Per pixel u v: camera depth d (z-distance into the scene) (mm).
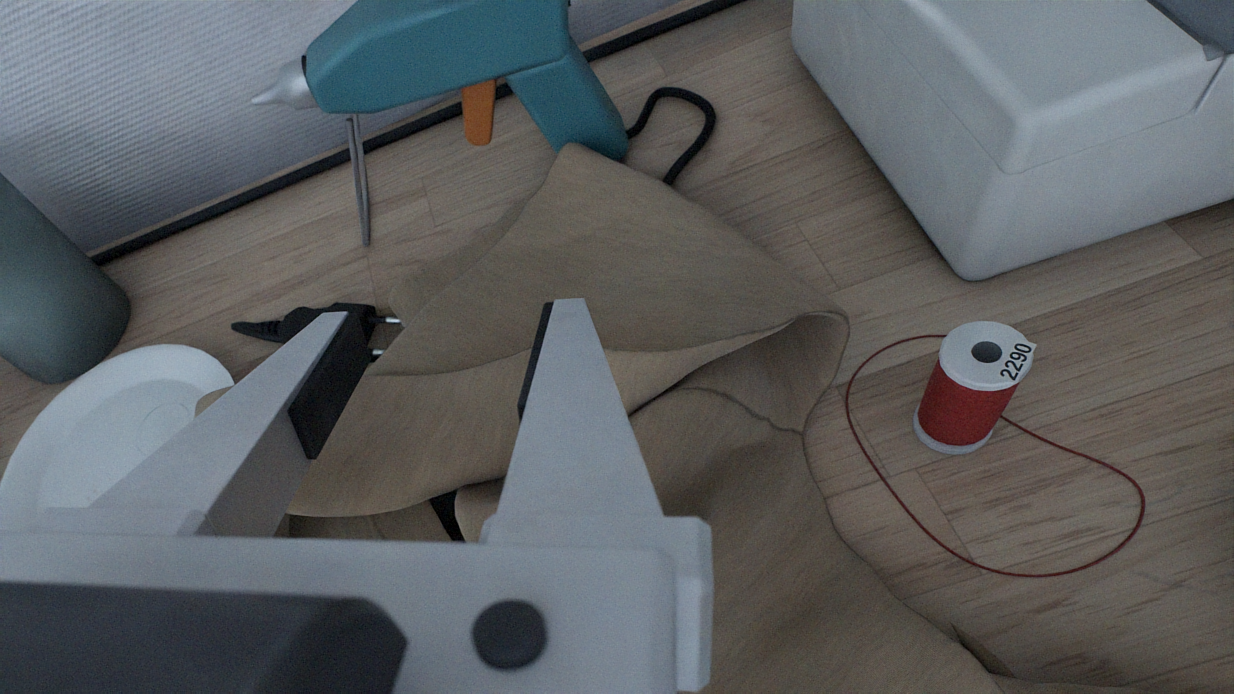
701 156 366
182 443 120
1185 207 268
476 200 396
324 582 69
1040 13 238
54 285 382
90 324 405
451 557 69
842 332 272
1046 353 274
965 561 249
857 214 325
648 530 85
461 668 59
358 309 364
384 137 433
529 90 339
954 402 243
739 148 361
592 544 85
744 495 256
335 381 139
